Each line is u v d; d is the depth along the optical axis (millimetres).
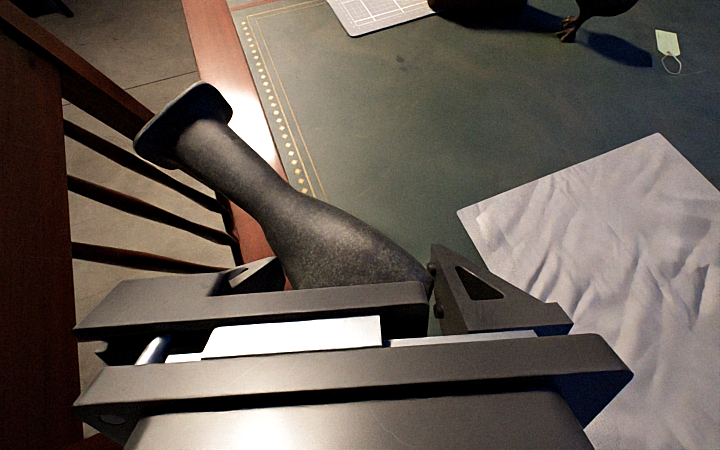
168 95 1359
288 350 57
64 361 158
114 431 56
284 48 388
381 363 50
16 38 228
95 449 148
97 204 1129
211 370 52
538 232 284
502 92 359
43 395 143
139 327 64
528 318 83
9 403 131
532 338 52
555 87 364
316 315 63
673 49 392
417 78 368
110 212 1115
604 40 400
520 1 403
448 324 103
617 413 224
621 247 278
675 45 395
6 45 217
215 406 50
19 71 217
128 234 1080
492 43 396
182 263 300
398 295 64
